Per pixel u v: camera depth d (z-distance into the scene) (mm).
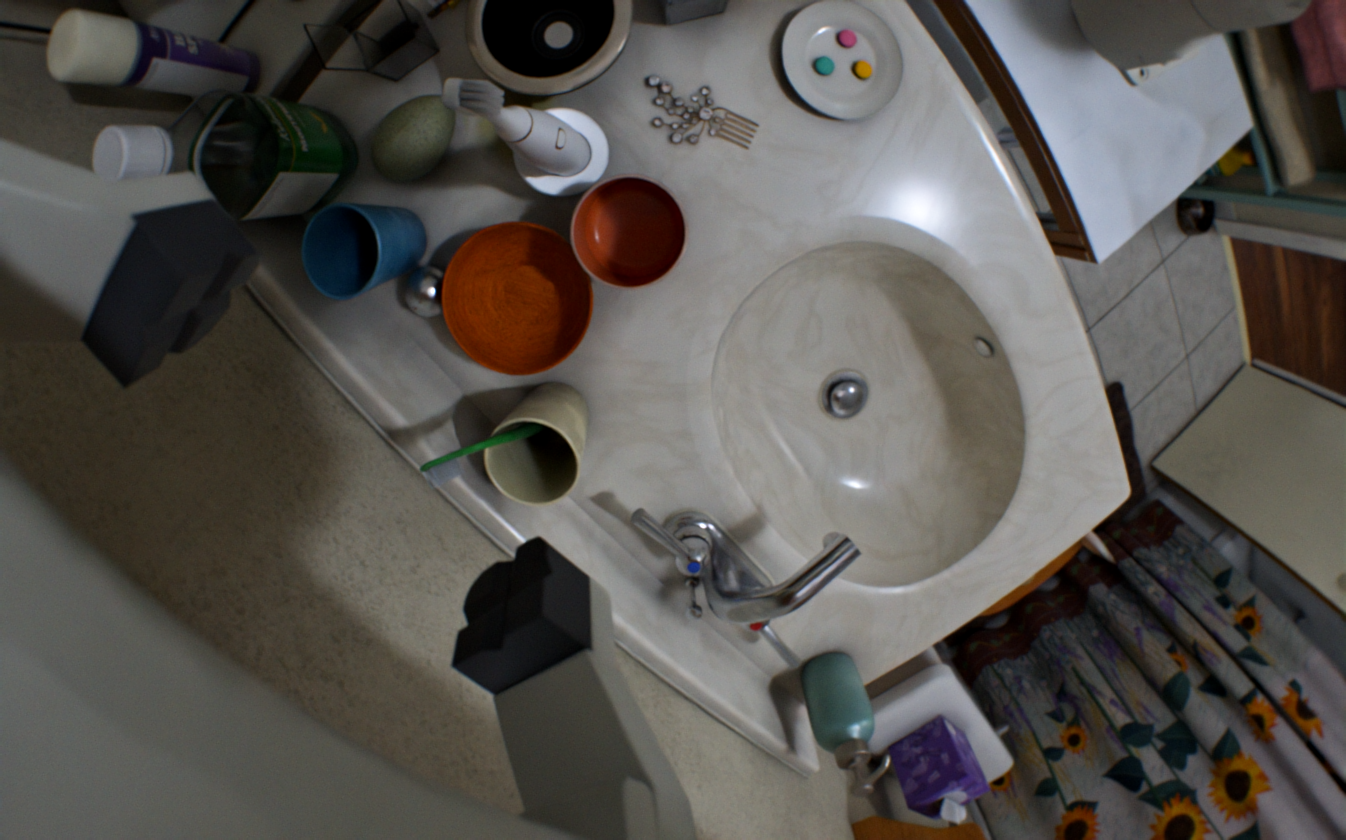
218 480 237
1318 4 294
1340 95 366
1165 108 370
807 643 594
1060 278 410
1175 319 1195
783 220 405
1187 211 1016
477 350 408
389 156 332
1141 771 867
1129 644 1133
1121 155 402
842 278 537
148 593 169
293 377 334
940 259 414
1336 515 721
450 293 387
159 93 323
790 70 345
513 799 268
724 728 515
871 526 637
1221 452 1166
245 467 259
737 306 442
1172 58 292
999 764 821
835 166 385
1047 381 455
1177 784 775
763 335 577
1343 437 782
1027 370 451
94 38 172
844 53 342
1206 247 1088
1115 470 497
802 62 345
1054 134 403
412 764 234
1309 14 323
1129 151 399
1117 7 294
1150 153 396
